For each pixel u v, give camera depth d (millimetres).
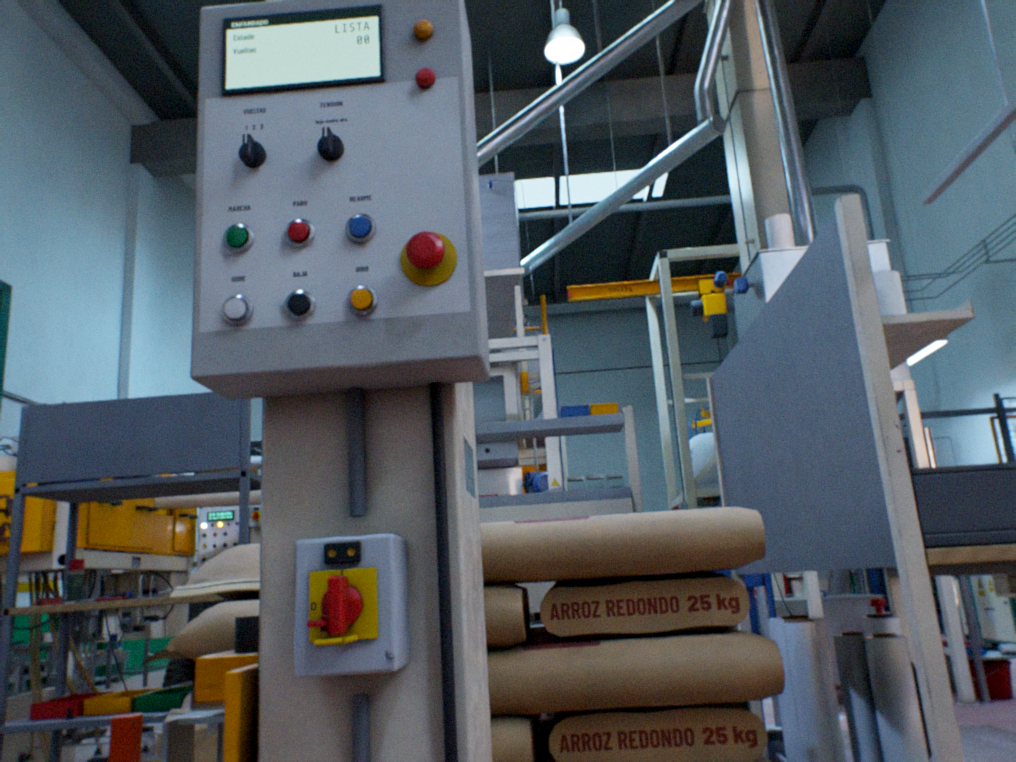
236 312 832
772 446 2450
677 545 1671
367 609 783
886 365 1644
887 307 1878
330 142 857
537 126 12068
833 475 1945
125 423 2991
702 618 1710
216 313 843
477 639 948
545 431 3139
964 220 9590
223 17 928
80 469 2960
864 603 5316
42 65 10331
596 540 1683
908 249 11047
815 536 2113
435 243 812
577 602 1733
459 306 828
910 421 5451
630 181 8060
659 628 1710
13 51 9774
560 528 1707
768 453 2500
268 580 874
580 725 1675
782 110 6492
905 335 1798
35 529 4099
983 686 5059
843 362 1826
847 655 2598
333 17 914
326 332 831
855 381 1765
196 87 12096
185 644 1670
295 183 873
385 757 825
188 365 13820
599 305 21406
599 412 3115
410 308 831
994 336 9141
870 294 1681
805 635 2595
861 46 12108
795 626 2609
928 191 1613
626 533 1686
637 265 19968
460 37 904
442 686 823
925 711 1518
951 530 1657
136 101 12083
